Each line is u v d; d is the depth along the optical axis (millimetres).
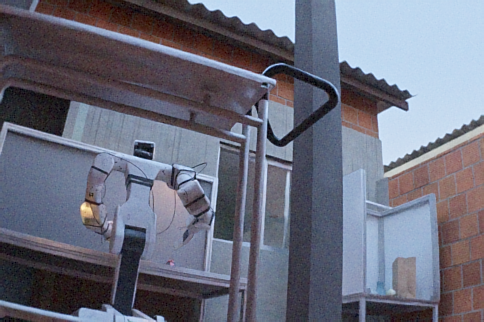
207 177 3848
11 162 3176
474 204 3591
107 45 1110
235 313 1200
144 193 2555
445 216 3860
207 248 3635
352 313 3838
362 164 4814
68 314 3053
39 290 3014
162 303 3400
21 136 3273
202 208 2492
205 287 3178
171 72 1205
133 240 2390
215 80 1226
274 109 4509
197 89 1272
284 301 3871
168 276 2702
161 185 3679
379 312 3954
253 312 1101
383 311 3919
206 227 2656
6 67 1209
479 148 3680
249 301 1110
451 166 3936
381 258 4166
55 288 3074
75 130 3532
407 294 3478
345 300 3248
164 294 3431
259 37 4498
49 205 3215
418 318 3813
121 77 1238
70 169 3377
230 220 7617
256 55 4678
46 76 1247
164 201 3646
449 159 3977
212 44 4472
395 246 4101
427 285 3633
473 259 3450
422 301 3368
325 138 1799
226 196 6705
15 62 1075
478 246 3438
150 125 3850
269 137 1589
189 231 2791
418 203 3968
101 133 3627
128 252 2388
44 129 4528
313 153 1745
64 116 4324
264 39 4515
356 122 5026
